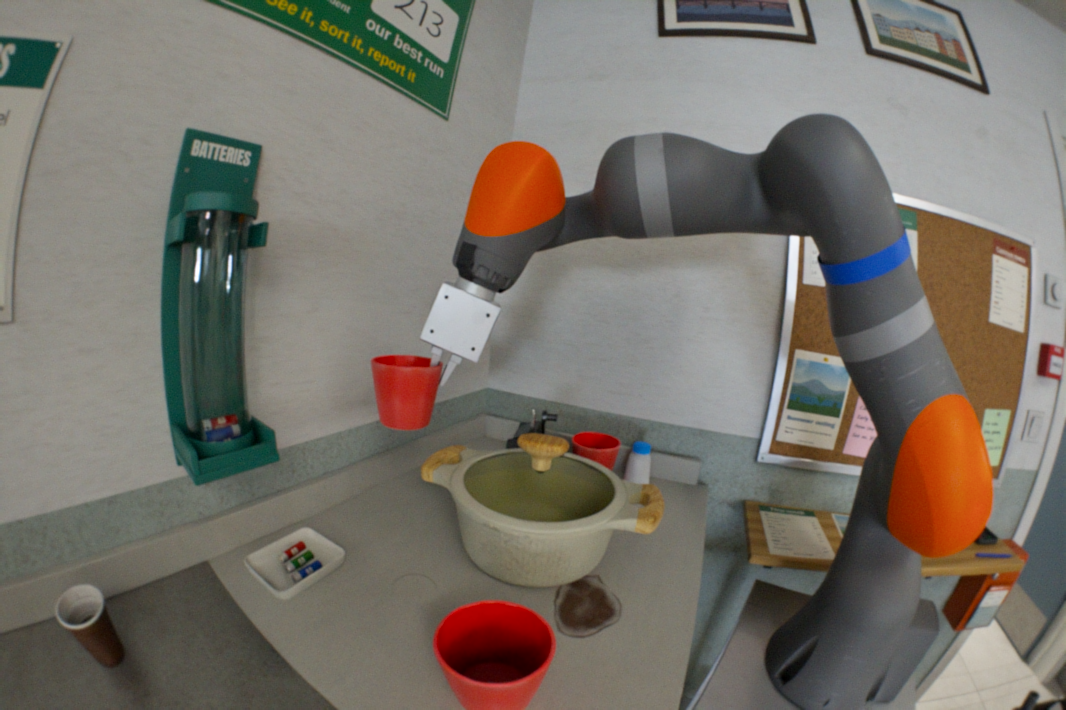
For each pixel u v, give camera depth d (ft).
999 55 0.998
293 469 1.661
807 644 1.172
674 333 2.759
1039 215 1.209
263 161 1.259
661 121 2.619
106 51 0.368
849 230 0.934
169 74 0.684
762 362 2.511
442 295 1.630
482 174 1.519
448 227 2.611
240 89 1.018
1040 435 1.339
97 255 0.653
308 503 1.687
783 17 2.011
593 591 1.496
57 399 0.527
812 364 2.310
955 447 0.763
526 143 1.489
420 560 1.574
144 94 0.623
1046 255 1.226
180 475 1.057
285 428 1.611
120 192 0.683
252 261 1.339
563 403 3.166
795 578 2.440
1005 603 2.169
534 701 0.889
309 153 1.475
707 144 1.251
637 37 2.581
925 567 1.386
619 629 1.259
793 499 2.453
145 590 0.725
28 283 0.378
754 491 2.582
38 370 0.446
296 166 1.430
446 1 1.917
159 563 0.846
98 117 0.477
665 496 2.478
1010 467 1.518
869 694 0.881
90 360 0.673
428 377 1.659
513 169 1.452
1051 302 1.222
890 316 0.961
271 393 1.524
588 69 2.796
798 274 2.304
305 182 1.504
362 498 2.014
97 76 0.389
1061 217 1.042
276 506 1.493
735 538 2.655
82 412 0.635
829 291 1.152
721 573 2.710
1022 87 0.953
